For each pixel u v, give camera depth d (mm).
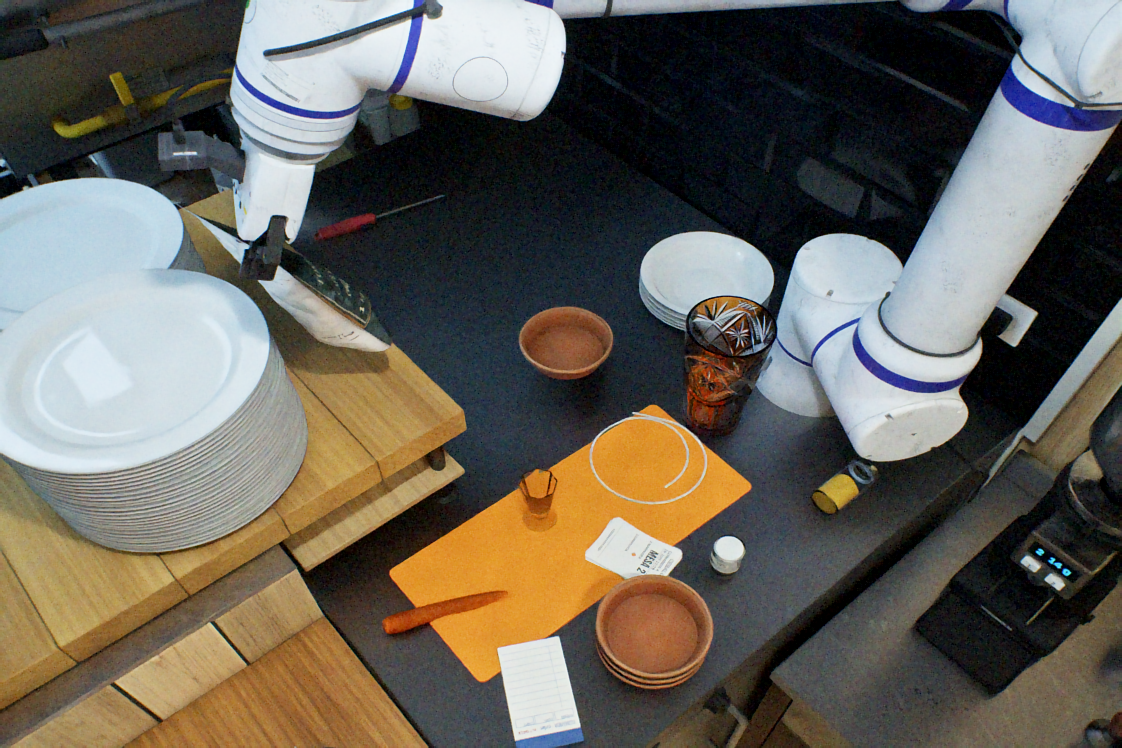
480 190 1906
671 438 1502
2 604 1061
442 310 1686
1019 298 1401
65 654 1044
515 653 1257
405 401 1256
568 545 1374
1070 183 945
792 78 1502
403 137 2019
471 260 1772
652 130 1850
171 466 968
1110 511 1180
